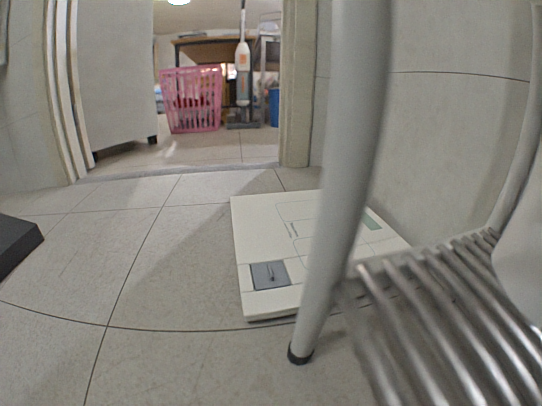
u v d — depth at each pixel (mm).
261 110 1651
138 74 789
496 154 150
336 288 99
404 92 287
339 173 74
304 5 423
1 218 262
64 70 427
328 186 80
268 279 242
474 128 174
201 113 1320
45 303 174
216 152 843
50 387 87
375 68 52
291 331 202
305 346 144
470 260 107
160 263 285
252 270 254
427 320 75
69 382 103
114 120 788
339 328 203
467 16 124
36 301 170
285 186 542
